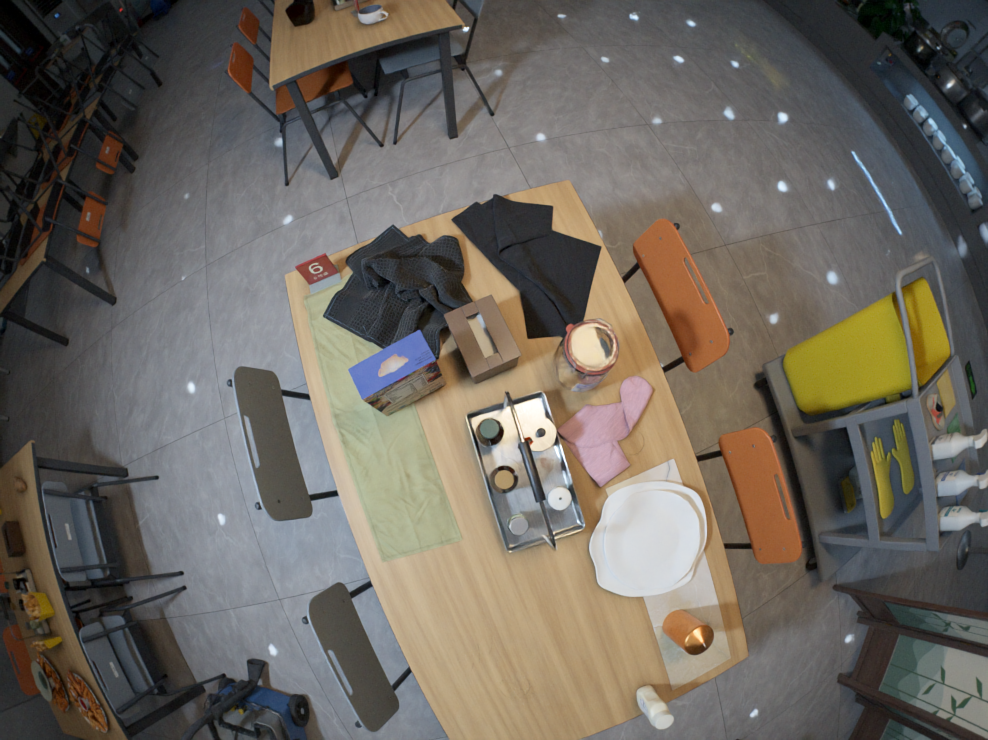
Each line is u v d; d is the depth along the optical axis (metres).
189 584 1.504
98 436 1.609
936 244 2.005
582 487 0.901
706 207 1.885
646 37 2.180
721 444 1.022
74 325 1.725
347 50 1.154
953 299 1.912
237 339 1.718
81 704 0.631
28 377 1.650
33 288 1.785
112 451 1.599
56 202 1.048
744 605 1.545
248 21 1.268
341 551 1.571
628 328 0.966
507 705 0.805
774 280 1.824
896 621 1.132
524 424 0.918
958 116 1.305
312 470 1.626
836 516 1.459
